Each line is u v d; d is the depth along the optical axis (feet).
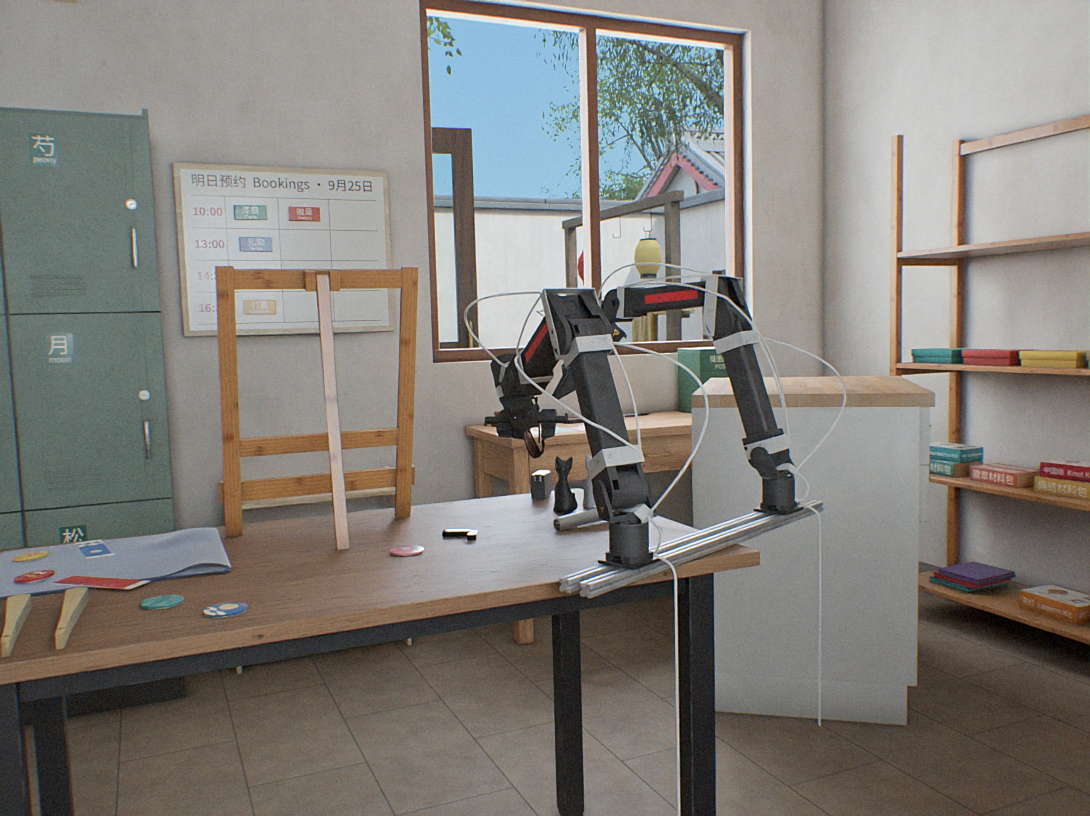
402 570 4.838
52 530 8.744
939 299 12.061
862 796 7.175
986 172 11.277
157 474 9.083
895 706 8.407
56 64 9.757
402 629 4.482
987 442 11.510
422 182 11.450
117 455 8.925
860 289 13.370
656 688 9.405
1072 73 10.173
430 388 11.689
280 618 4.080
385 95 11.185
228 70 10.447
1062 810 6.894
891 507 8.247
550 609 4.801
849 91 13.324
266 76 10.617
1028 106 10.695
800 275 13.908
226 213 10.497
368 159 11.160
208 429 10.646
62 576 4.868
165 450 9.097
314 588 4.543
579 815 6.972
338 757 8.068
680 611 5.197
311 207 10.847
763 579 8.585
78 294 8.680
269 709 9.137
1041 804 6.986
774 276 13.715
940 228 11.974
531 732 8.463
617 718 8.714
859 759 7.777
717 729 8.422
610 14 12.392
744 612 8.658
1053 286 10.546
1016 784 7.293
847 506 8.338
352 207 11.067
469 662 10.276
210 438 10.663
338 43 10.915
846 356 13.723
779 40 13.440
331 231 10.987
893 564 8.290
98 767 7.999
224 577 4.793
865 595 8.376
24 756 3.875
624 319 6.416
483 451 11.718
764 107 13.421
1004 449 11.288
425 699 9.282
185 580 4.755
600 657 10.322
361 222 11.124
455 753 8.086
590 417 4.718
